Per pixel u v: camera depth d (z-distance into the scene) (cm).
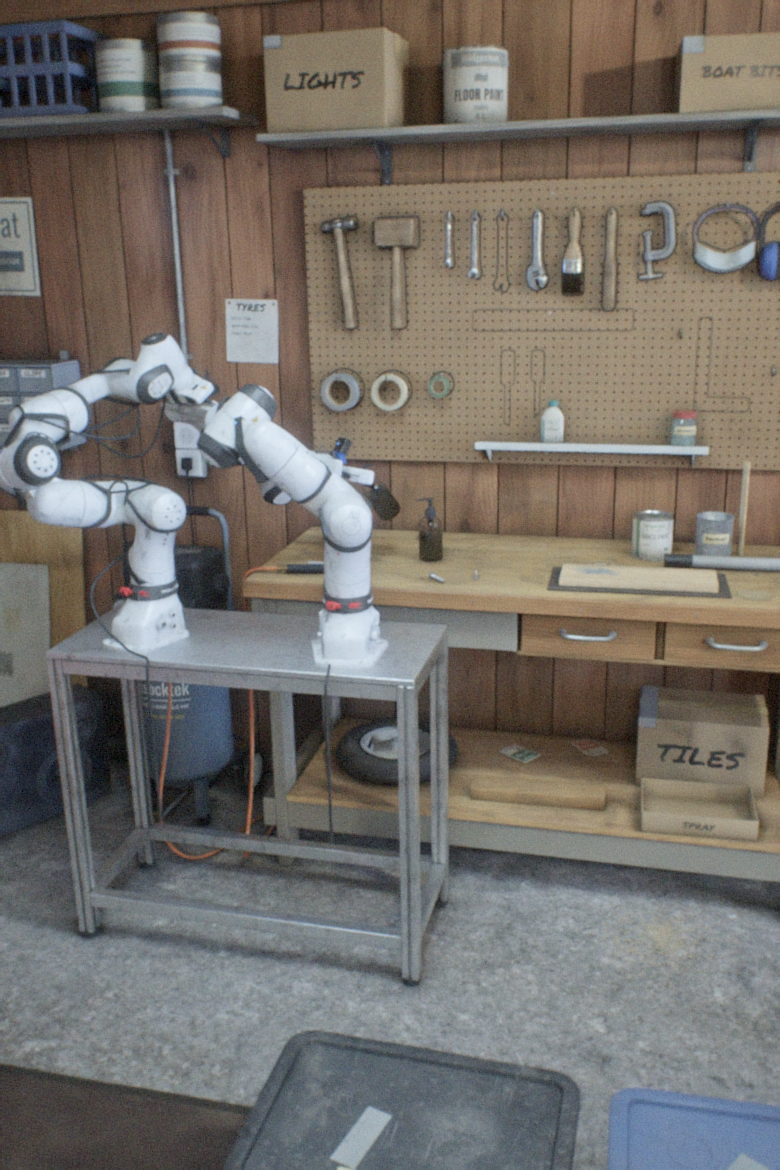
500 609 278.1
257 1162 184.2
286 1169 182.7
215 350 341.8
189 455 350.3
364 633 255.6
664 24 285.0
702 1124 190.2
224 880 316.6
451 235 311.4
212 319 339.1
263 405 251.7
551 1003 262.2
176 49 292.5
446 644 280.3
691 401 308.8
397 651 262.4
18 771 342.7
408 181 312.5
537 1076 200.9
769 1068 240.1
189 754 339.8
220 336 340.1
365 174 314.8
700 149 291.6
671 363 307.1
